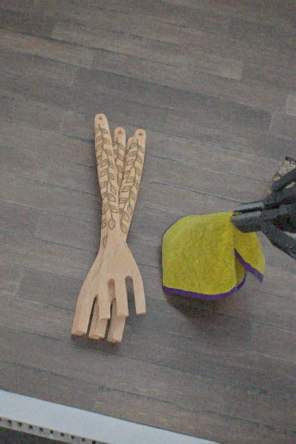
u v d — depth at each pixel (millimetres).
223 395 896
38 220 988
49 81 1102
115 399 881
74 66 1120
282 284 976
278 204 813
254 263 877
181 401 887
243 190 1041
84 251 972
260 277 907
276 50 1174
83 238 981
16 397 874
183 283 922
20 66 1111
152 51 1149
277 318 951
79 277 953
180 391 893
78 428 864
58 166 1031
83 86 1103
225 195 1034
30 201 1000
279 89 1136
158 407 881
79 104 1086
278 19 1208
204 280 888
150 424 871
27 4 1173
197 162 1056
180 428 872
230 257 864
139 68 1130
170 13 1192
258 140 1085
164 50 1152
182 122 1088
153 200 1019
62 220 991
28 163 1029
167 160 1053
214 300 955
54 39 1142
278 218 797
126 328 926
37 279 947
